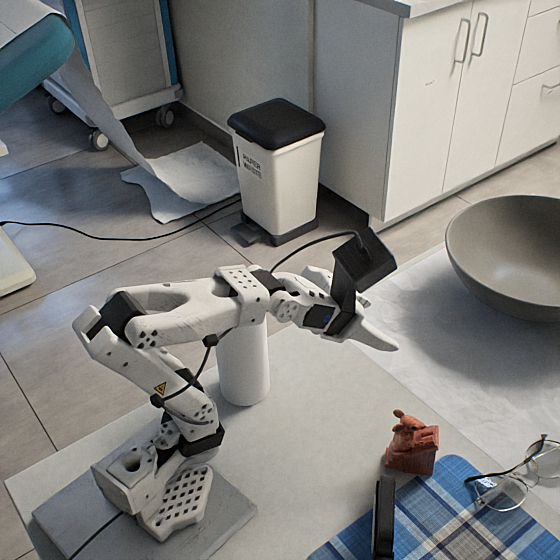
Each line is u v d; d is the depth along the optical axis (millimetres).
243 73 2708
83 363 2089
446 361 794
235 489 660
